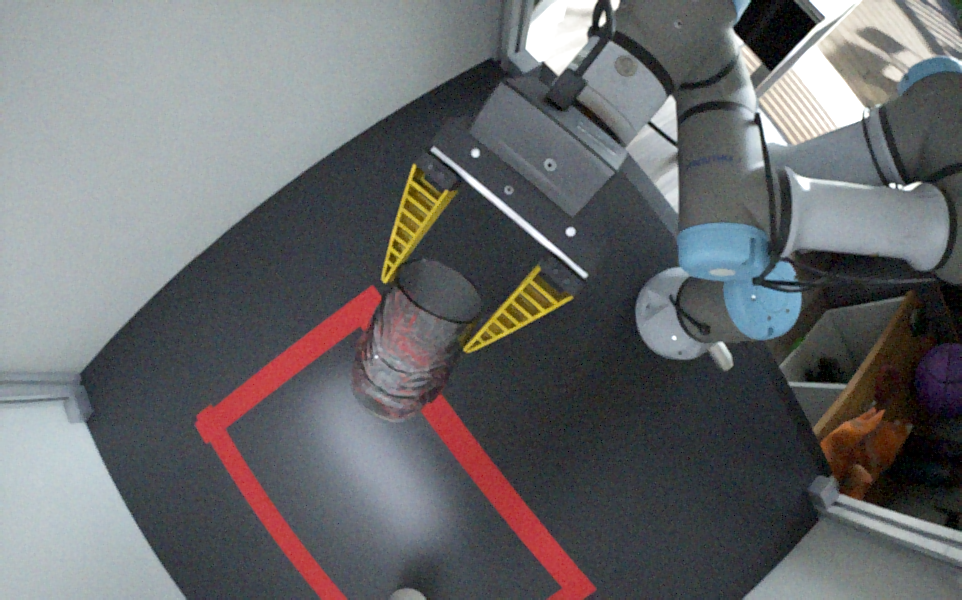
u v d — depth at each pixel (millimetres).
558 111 169
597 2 216
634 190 559
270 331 525
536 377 524
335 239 542
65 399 467
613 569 491
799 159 295
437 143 254
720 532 498
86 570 337
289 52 354
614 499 504
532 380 523
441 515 499
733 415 520
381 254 541
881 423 733
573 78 162
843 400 767
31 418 388
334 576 483
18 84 161
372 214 547
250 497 495
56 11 146
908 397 767
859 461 708
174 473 495
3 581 206
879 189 185
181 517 486
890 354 782
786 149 314
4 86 151
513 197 252
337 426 511
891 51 1493
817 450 516
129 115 276
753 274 234
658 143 1327
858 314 1065
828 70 1417
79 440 466
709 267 239
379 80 487
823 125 1366
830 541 443
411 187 276
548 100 173
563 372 525
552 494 505
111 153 292
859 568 358
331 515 495
